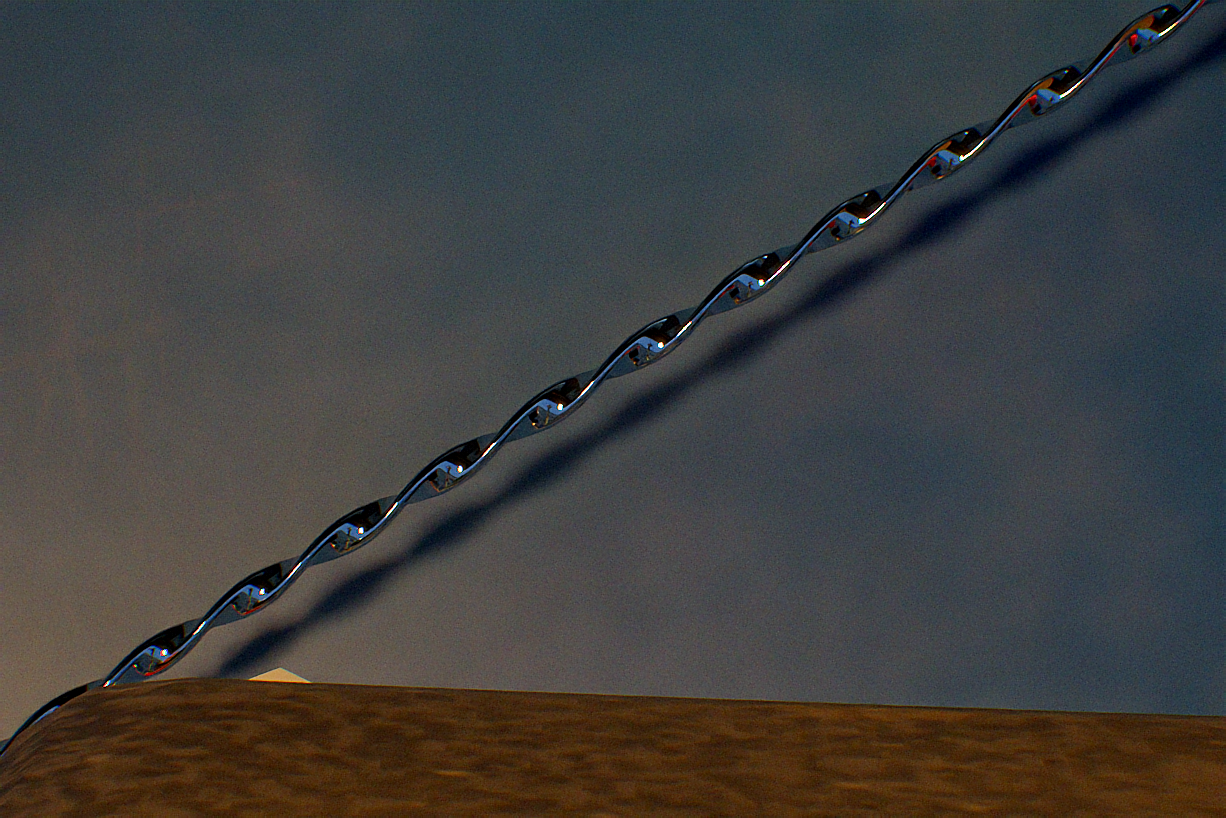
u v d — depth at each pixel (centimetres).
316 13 37.9
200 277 37.6
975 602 35.6
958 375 36.1
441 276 37.2
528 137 37.3
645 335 35.2
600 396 36.6
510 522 36.6
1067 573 35.5
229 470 37.2
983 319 36.1
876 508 35.9
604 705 5.3
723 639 36.0
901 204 36.5
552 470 36.6
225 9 38.1
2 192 38.2
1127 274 35.9
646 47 37.2
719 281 36.7
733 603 36.0
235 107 37.9
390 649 36.5
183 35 38.2
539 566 36.4
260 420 37.2
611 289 36.8
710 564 36.1
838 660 35.7
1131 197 36.1
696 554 36.2
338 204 37.5
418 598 36.6
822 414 36.2
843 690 35.7
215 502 37.1
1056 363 35.9
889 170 36.6
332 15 37.9
